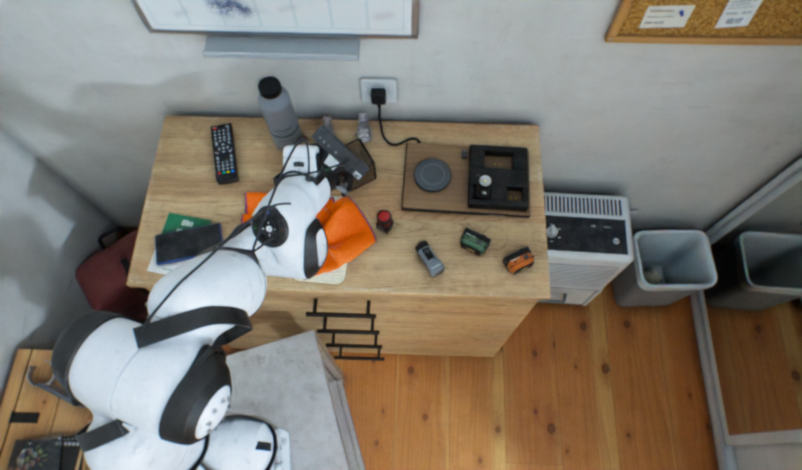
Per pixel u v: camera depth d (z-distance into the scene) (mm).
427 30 1141
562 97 1328
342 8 1078
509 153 1331
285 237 931
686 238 1913
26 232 1656
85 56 1255
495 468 1890
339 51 1142
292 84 1320
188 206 1325
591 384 1991
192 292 688
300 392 1322
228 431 926
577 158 1582
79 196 1909
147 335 665
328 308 1429
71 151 1650
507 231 1293
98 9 1122
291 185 981
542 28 1123
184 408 635
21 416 1534
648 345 2041
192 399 639
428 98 1351
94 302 1674
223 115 1449
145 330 666
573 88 1295
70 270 1871
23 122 1516
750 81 1250
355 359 1855
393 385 1996
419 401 1975
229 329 795
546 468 1888
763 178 1649
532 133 1391
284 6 1079
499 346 1789
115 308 1726
